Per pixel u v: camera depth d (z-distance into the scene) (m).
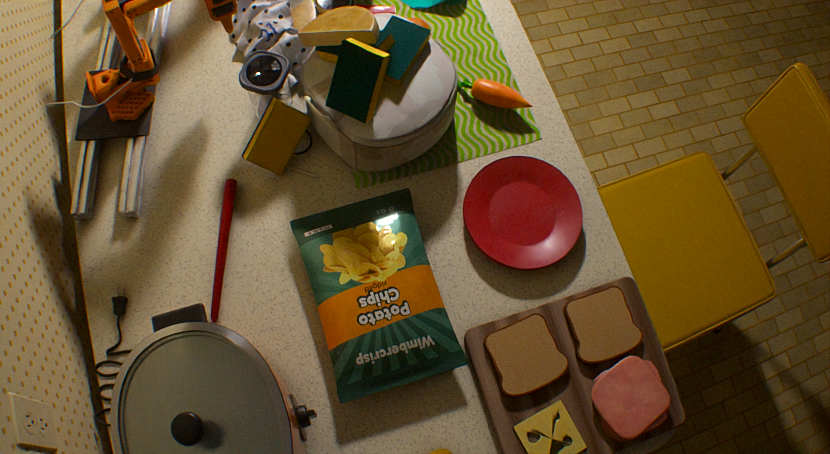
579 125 2.067
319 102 1.066
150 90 1.158
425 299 1.021
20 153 0.988
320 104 1.065
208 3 1.023
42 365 0.876
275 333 1.052
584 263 1.112
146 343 0.852
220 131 1.173
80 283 1.133
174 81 1.208
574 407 1.010
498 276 1.099
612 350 1.030
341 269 1.026
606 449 0.988
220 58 1.228
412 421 1.012
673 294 1.413
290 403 0.910
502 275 1.100
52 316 0.965
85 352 1.063
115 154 1.151
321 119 1.090
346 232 1.058
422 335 1.004
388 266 1.027
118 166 1.142
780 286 1.905
